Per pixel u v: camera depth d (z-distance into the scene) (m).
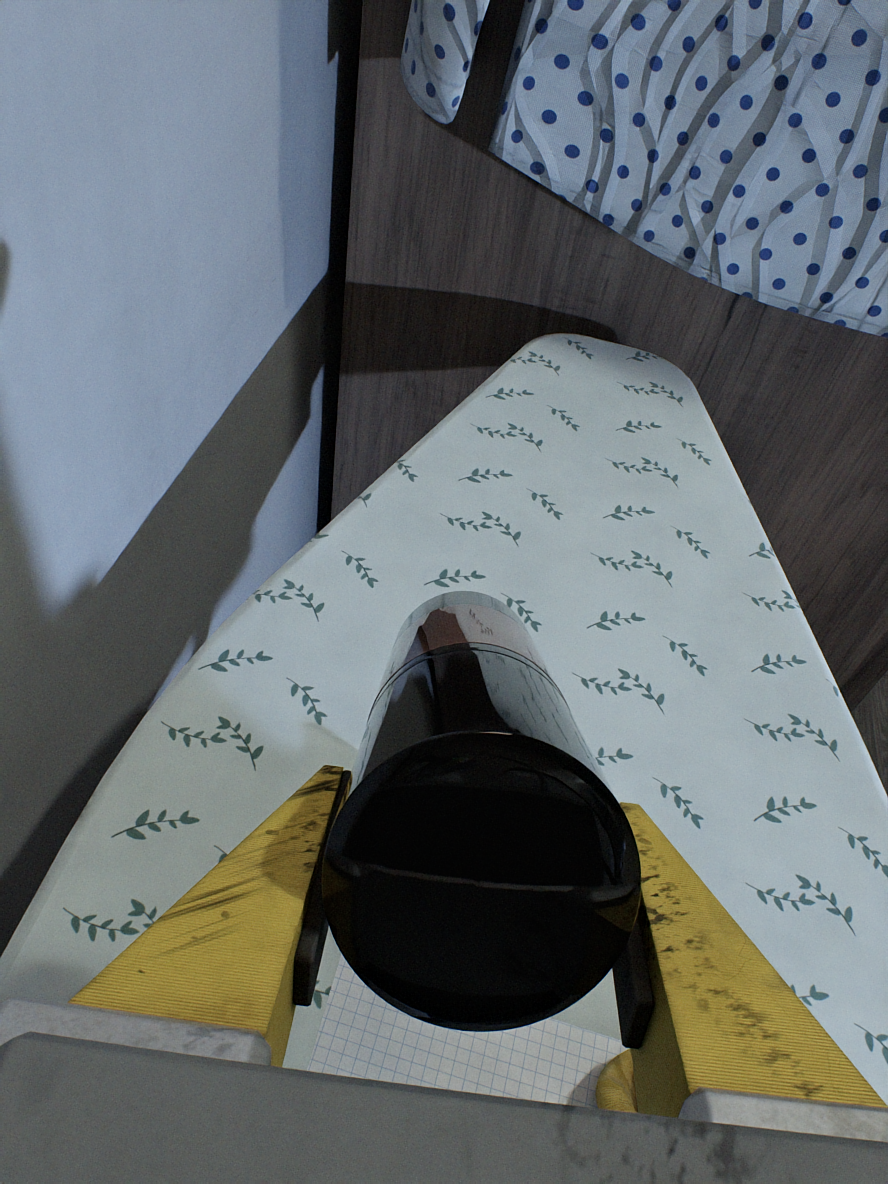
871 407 0.695
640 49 0.512
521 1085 0.318
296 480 0.821
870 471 0.737
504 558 0.494
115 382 0.420
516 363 0.624
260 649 0.430
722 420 0.735
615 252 0.653
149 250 0.418
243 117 0.484
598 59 0.523
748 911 0.375
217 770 0.385
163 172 0.411
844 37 0.467
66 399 0.380
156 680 0.586
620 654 0.460
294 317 0.679
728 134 0.522
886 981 0.362
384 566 0.478
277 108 0.530
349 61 0.643
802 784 0.422
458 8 0.481
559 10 0.510
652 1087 0.087
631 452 0.574
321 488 0.937
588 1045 0.330
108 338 0.402
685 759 0.422
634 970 0.093
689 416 0.610
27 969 0.321
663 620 0.480
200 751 0.390
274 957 0.085
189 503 0.561
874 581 0.820
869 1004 0.355
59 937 0.330
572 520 0.523
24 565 0.382
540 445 0.566
